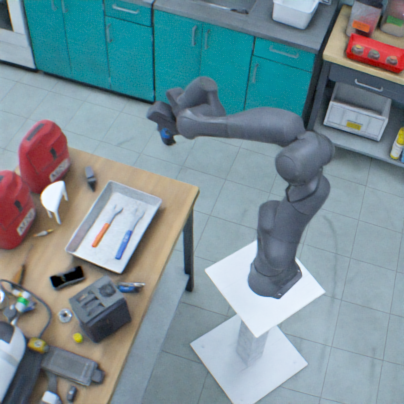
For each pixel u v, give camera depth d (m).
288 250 1.647
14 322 1.455
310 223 3.241
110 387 1.555
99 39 2.994
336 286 3.027
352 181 3.535
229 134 1.530
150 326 2.387
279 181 3.372
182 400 2.409
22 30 2.997
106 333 1.623
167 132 1.803
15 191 1.634
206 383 2.494
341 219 3.322
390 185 3.604
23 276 1.675
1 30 3.014
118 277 1.787
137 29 2.900
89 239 1.834
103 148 3.153
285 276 1.930
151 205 1.995
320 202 1.557
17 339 1.406
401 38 3.157
